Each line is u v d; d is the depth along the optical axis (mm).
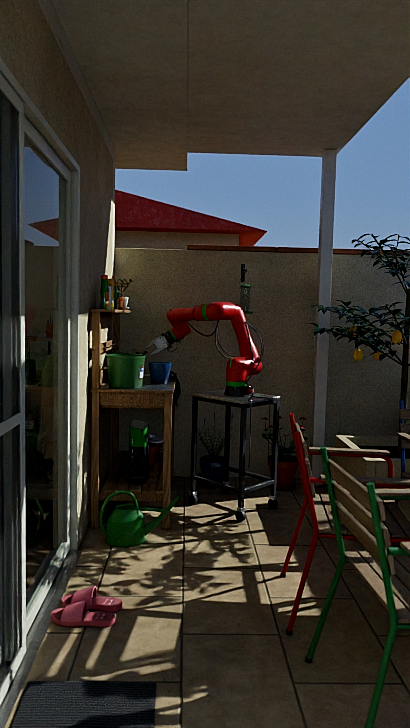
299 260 4362
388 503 2616
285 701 1894
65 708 1829
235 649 2182
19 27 1839
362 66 2735
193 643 2215
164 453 3338
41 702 1854
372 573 1893
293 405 4462
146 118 3539
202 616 2415
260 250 4335
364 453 2679
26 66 1926
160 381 3568
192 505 3814
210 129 3720
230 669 2058
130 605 2491
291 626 2289
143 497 3368
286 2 2194
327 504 2581
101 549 3071
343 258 4369
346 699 1911
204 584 2701
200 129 3724
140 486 3435
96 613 2368
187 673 2029
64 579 2708
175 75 2890
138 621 2363
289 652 2171
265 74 2852
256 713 1834
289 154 4249
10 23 1748
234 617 2413
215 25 2381
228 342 4404
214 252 4339
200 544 3170
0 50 1662
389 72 2794
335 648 2205
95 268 3452
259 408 4457
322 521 2365
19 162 1911
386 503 2615
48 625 2315
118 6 2252
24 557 2063
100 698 1880
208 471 3924
